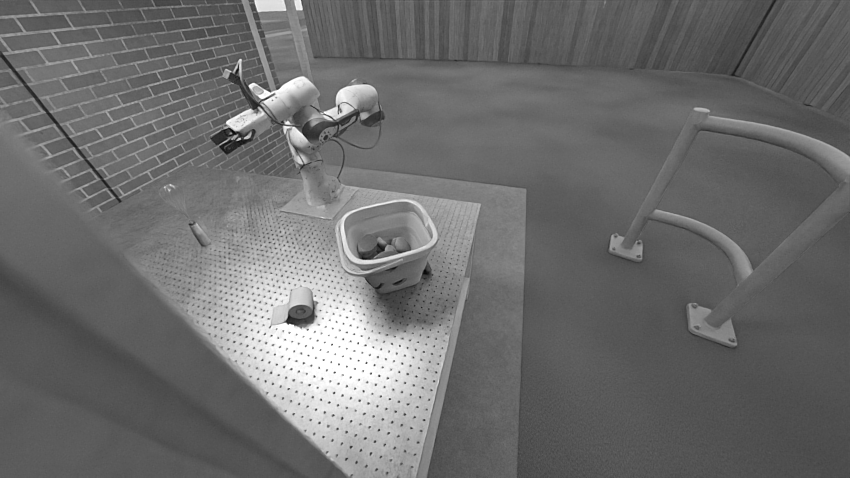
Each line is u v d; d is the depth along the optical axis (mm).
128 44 1686
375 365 827
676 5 6500
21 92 1344
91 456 58
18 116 1347
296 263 1136
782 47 5732
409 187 2978
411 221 1090
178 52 1959
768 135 1403
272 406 115
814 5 5157
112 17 1592
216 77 2255
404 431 692
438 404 1189
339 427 699
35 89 1363
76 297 53
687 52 6972
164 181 1671
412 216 1082
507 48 7966
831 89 4694
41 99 1388
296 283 1057
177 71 1975
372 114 1284
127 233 1296
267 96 858
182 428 87
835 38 4727
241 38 2403
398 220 1097
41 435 50
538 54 7862
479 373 1518
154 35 1805
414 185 3007
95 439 58
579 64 7755
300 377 794
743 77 6685
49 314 52
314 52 9403
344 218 987
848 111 4400
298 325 921
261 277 1087
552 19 7297
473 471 1196
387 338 884
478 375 1510
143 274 64
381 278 921
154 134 1906
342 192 1519
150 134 1883
